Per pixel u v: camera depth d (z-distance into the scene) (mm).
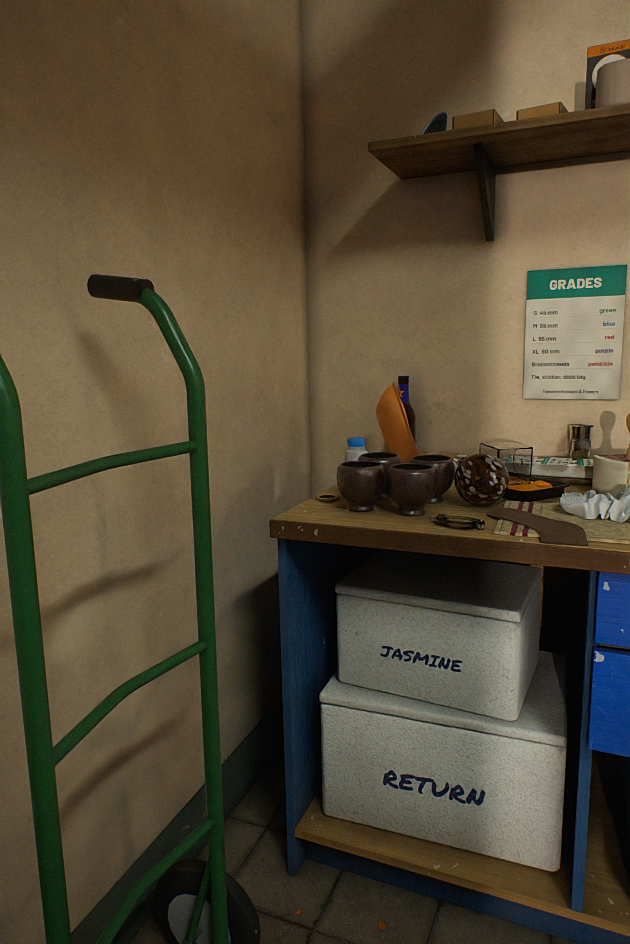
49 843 663
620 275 1445
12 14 846
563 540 986
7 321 864
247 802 1533
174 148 1178
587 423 1529
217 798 974
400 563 1405
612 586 962
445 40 1506
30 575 615
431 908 1232
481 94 1496
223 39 1307
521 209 1505
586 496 1194
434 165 1476
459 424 1646
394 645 1252
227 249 1362
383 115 1589
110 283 880
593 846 1234
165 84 1145
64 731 999
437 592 1234
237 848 1391
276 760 1688
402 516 1160
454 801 1217
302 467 1776
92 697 1053
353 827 1296
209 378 1324
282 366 1630
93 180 996
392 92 1571
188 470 1272
